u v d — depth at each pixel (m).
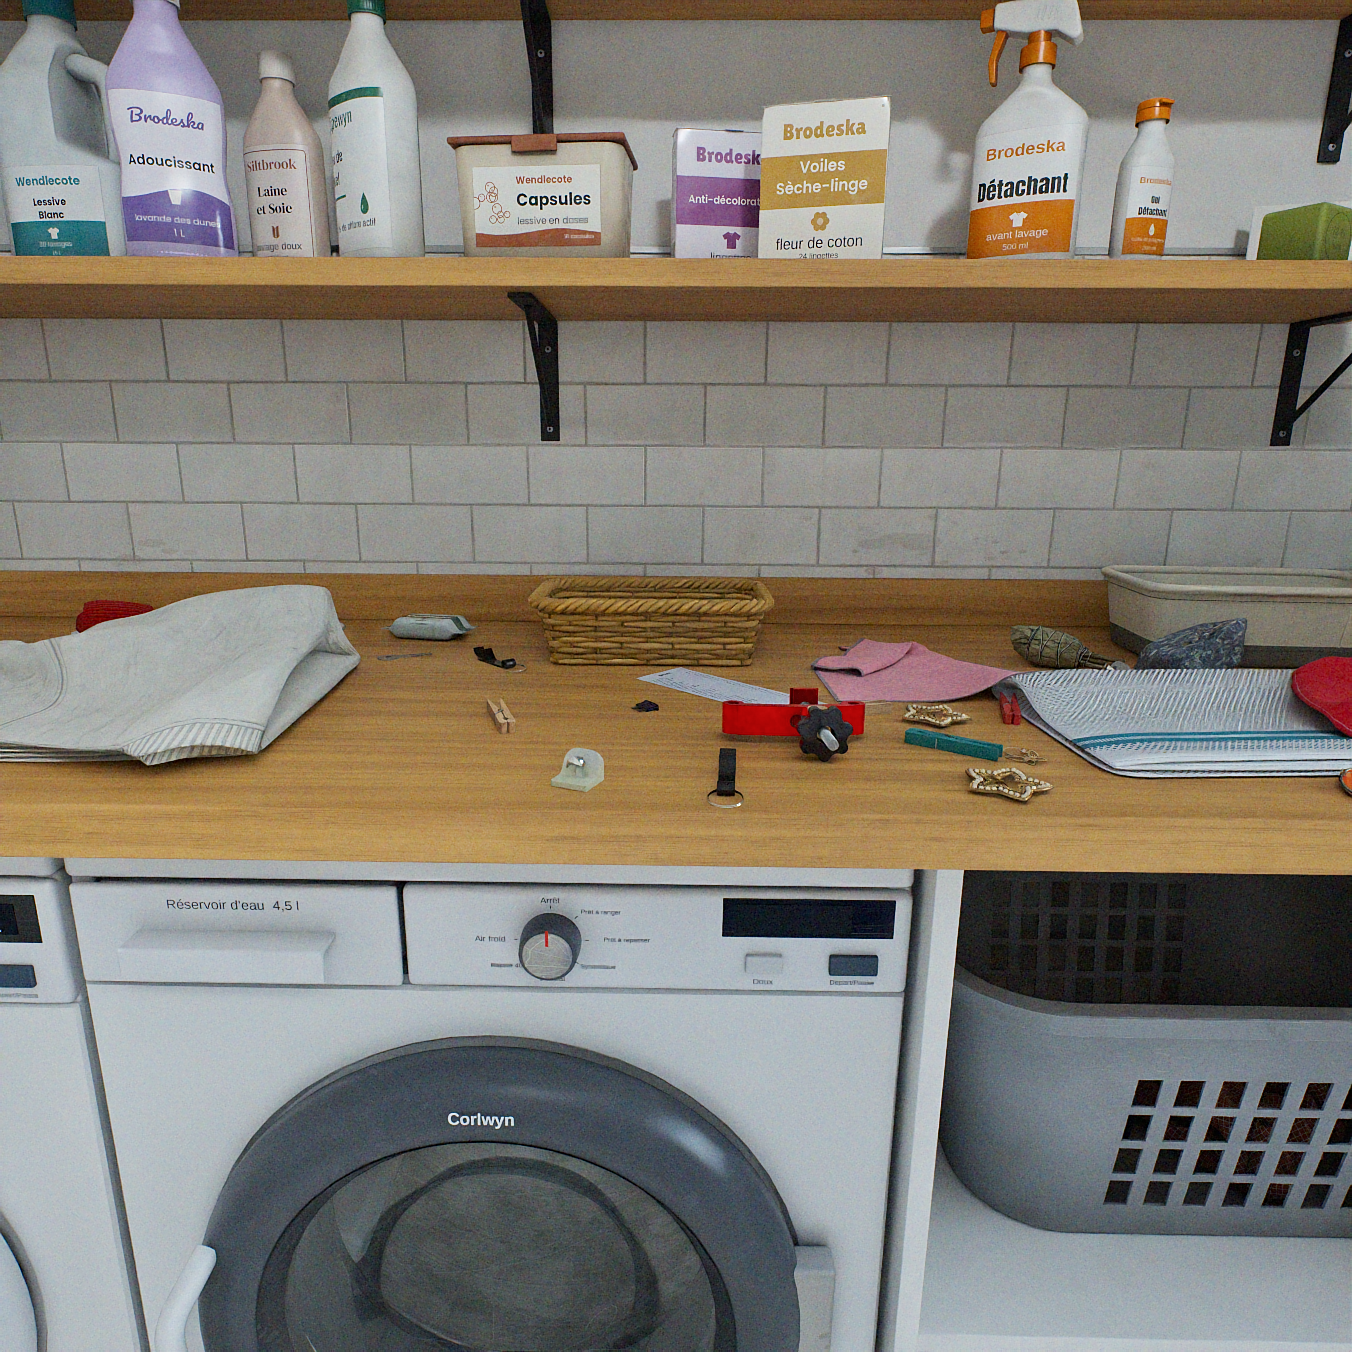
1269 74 1.028
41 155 0.943
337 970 0.642
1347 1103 0.918
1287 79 1.029
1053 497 1.146
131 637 0.774
